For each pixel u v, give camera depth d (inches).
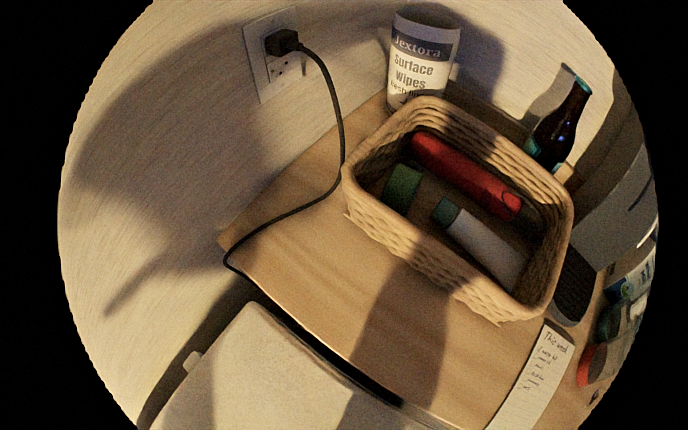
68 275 4.31
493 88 16.24
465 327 12.94
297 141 16.38
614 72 5.62
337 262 14.42
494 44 13.24
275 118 13.42
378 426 12.14
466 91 17.64
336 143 17.86
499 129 18.00
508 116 16.77
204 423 11.10
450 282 12.06
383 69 18.93
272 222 15.01
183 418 10.88
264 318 14.88
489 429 9.88
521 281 13.49
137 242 9.28
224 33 7.33
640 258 8.38
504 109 16.93
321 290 13.75
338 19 11.61
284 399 12.72
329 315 13.21
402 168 13.40
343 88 16.64
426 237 10.87
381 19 14.20
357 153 12.59
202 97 8.71
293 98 13.54
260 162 14.63
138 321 10.97
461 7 12.33
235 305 21.56
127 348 10.23
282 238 14.91
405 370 12.02
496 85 15.85
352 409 12.65
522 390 10.80
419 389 11.55
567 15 5.96
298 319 13.06
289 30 9.02
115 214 7.38
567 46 8.68
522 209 13.69
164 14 4.08
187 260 13.39
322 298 13.58
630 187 7.34
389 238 12.99
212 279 16.62
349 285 13.90
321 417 12.34
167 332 14.22
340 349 12.47
